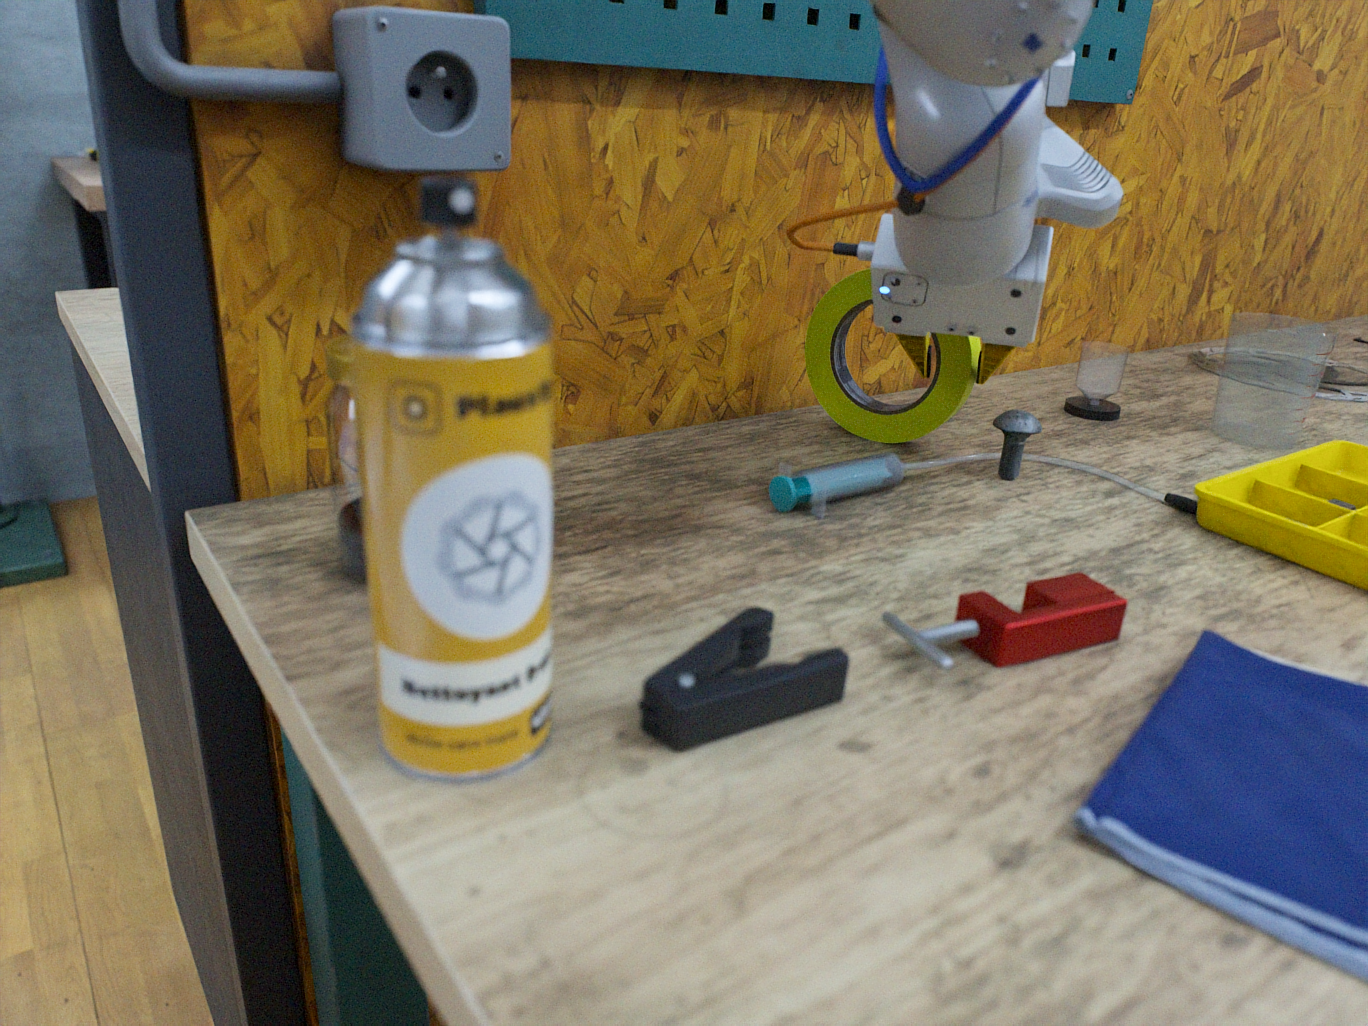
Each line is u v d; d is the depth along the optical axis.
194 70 0.471
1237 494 0.634
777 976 0.282
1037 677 0.438
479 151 0.526
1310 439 0.796
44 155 2.435
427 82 0.513
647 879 0.314
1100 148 0.906
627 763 0.367
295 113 0.516
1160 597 0.518
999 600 0.505
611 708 0.399
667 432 0.721
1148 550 0.573
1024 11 0.365
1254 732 0.391
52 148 2.440
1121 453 0.735
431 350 0.291
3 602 2.209
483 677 0.337
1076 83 0.831
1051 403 0.849
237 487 0.578
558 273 0.636
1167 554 0.569
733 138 0.676
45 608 2.196
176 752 0.880
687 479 0.637
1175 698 0.398
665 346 0.704
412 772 0.351
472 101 0.523
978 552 0.557
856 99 0.725
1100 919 0.308
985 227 0.500
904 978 0.283
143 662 1.004
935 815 0.349
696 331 0.715
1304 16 1.025
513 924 0.294
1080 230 0.931
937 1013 0.273
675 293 0.693
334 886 0.589
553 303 0.641
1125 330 1.034
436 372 0.293
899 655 0.449
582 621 0.462
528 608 0.339
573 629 0.455
